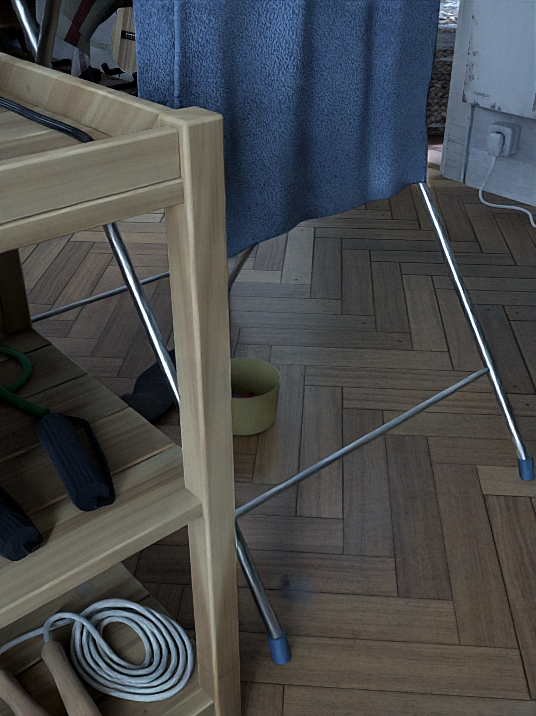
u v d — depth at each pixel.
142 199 0.467
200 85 0.743
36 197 0.423
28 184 0.417
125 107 0.530
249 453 1.164
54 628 0.816
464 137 2.132
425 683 0.830
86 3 1.019
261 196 0.859
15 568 0.556
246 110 0.805
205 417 0.572
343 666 0.848
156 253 1.787
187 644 0.794
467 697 0.816
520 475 1.113
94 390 0.749
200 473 0.601
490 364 1.092
